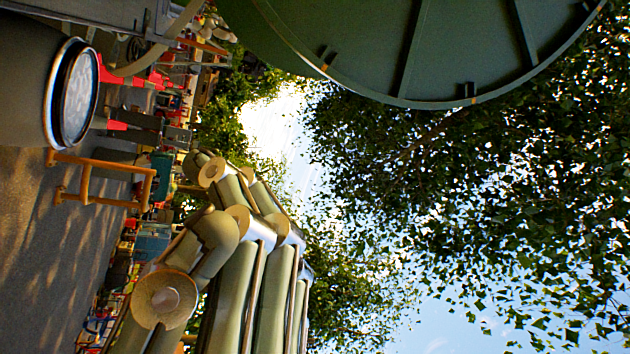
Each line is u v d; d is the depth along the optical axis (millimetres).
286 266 143
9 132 1211
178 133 10856
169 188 11265
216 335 111
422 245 10421
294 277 144
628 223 5649
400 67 1780
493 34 1881
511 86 1944
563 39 2017
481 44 1880
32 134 1243
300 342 152
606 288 5841
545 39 1986
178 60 13967
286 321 136
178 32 2301
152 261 112
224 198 140
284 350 130
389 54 1751
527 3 1878
